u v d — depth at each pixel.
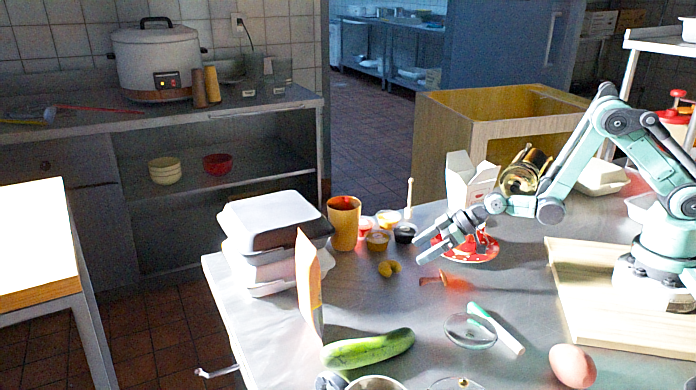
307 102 2.265
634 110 0.779
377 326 0.873
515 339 0.817
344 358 0.752
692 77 3.533
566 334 0.854
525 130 2.067
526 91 2.682
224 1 2.600
